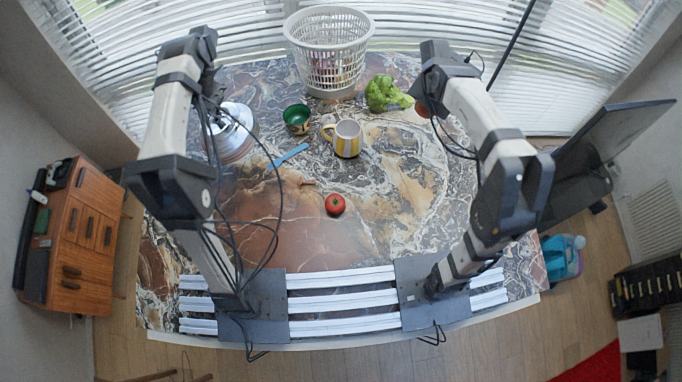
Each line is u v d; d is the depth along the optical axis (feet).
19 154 2.532
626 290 4.203
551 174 0.901
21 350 1.744
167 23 2.755
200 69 1.223
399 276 2.139
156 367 3.827
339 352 4.312
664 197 3.617
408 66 3.472
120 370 3.618
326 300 2.063
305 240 2.411
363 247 2.396
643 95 4.058
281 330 1.921
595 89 4.625
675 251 3.009
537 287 2.198
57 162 3.133
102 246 3.861
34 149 2.946
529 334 4.322
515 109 5.499
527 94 4.988
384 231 2.464
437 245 2.409
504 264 2.318
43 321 2.540
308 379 4.057
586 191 4.014
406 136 2.933
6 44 1.477
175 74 1.037
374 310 2.152
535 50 3.797
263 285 2.077
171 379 3.762
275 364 4.154
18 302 2.060
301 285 2.110
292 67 3.410
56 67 2.416
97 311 3.276
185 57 1.072
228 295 1.496
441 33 3.713
